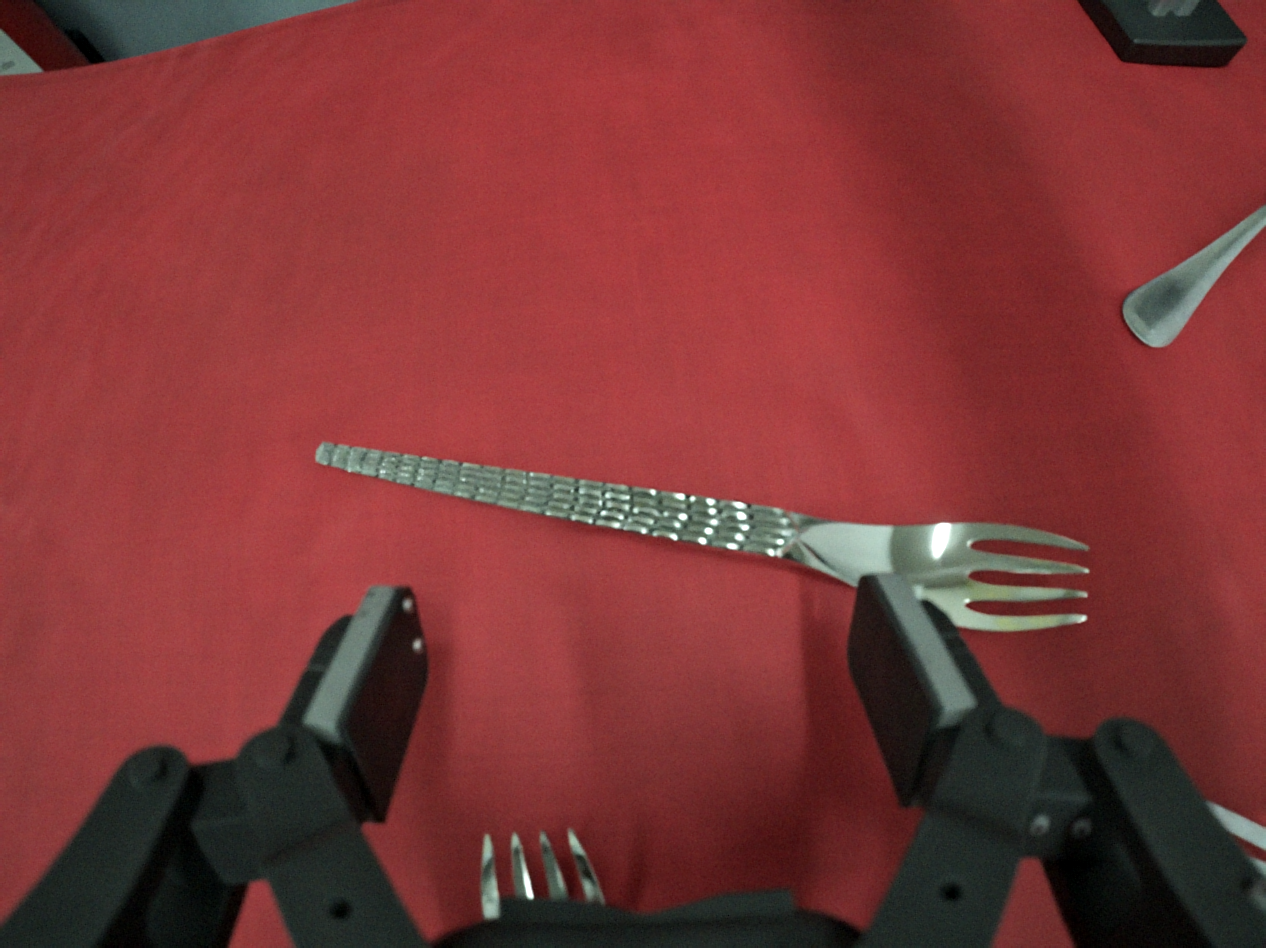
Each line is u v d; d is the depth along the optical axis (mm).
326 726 87
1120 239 203
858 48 237
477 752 150
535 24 244
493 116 223
